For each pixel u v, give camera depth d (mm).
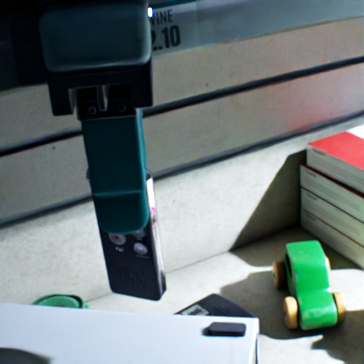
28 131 625
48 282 695
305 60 755
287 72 749
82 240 697
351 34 776
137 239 377
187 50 677
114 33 279
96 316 462
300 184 820
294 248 677
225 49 698
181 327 442
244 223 798
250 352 410
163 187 723
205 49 687
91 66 286
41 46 312
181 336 433
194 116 710
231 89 733
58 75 289
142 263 385
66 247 690
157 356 416
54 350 430
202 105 710
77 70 287
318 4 464
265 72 734
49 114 629
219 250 794
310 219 808
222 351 414
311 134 800
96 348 429
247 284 731
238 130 744
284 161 794
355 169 708
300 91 768
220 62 701
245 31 443
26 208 652
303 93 771
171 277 760
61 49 281
